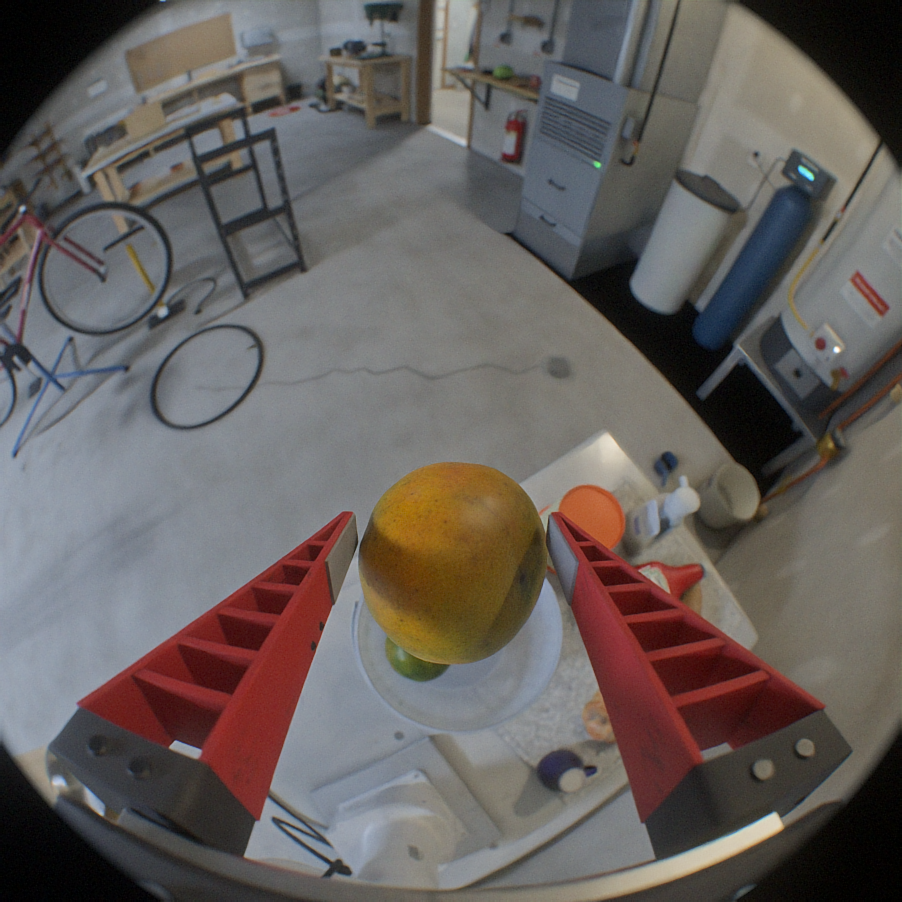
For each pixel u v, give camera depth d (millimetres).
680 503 429
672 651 65
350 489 1500
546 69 1315
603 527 473
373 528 135
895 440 660
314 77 4343
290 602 85
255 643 80
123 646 1115
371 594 128
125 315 1948
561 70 1260
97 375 1720
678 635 79
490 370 1794
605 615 84
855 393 1336
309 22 3372
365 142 3153
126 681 51
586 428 1677
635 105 1177
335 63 3037
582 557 107
